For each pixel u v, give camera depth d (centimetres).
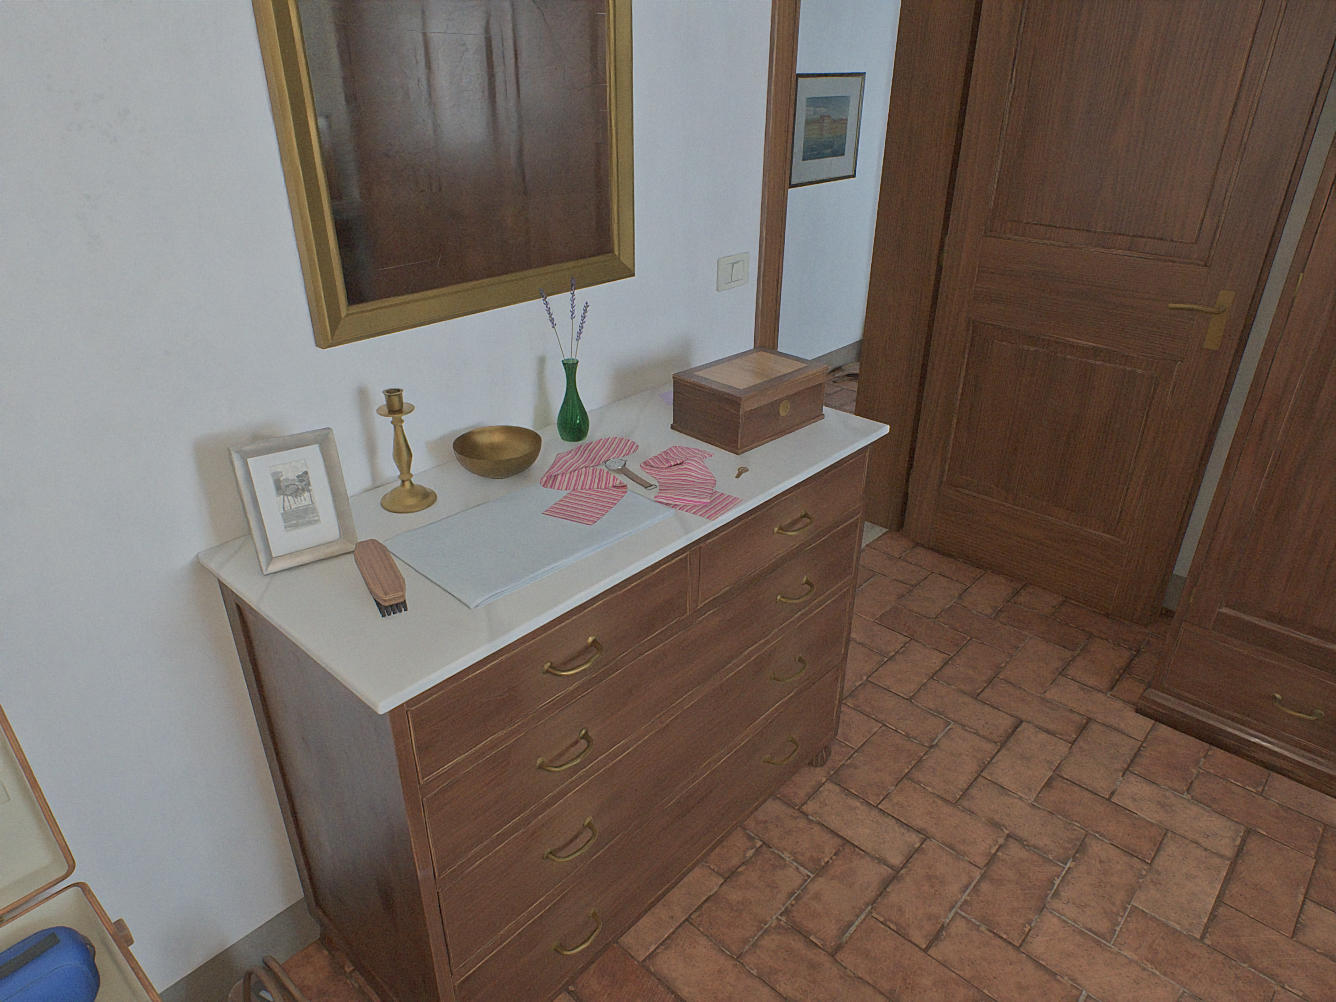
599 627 133.5
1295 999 168.7
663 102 176.3
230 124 118.9
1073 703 245.0
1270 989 170.4
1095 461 270.0
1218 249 228.9
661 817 166.8
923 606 287.5
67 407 115.2
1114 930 181.6
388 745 110.8
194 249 120.5
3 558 115.2
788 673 188.4
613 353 188.6
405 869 123.2
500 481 156.6
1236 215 223.8
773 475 159.7
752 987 169.9
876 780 218.5
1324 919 184.3
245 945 165.3
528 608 121.0
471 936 134.2
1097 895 189.1
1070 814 209.2
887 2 425.2
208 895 155.6
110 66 107.0
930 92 267.6
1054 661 262.0
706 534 147.0
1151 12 222.1
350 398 145.3
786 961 174.8
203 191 119.0
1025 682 253.1
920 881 191.9
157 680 136.1
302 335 135.8
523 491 152.1
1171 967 174.3
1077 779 219.3
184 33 111.6
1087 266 251.9
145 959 150.3
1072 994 169.2
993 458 292.6
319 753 134.7
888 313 302.6
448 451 163.9
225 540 137.1
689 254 196.7
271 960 137.8
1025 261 263.1
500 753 125.6
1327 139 220.5
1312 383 190.5
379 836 128.4
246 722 150.2
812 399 179.4
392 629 116.4
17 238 105.6
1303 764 216.5
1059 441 275.5
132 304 117.0
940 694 248.0
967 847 200.3
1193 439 248.4
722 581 156.0
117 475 122.3
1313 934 181.2
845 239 464.8
